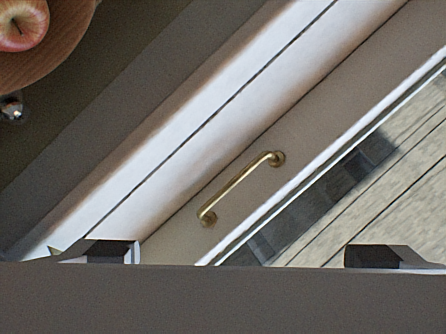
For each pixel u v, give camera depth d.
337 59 0.600
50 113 0.665
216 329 0.055
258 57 0.517
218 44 0.550
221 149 0.606
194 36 0.568
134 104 0.581
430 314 0.060
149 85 0.579
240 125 0.591
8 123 0.561
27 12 0.477
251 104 0.572
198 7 0.576
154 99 0.570
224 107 0.548
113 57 0.640
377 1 0.559
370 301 0.064
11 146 0.682
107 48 0.649
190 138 0.557
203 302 0.063
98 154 0.586
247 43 0.497
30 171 0.628
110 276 0.071
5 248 0.613
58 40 0.545
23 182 0.628
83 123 0.609
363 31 0.587
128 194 0.575
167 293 0.065
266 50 0.516
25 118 0.565
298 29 0.519
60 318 0.058
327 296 0.065
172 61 0.573
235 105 0.556
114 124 0.587
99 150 0.587
